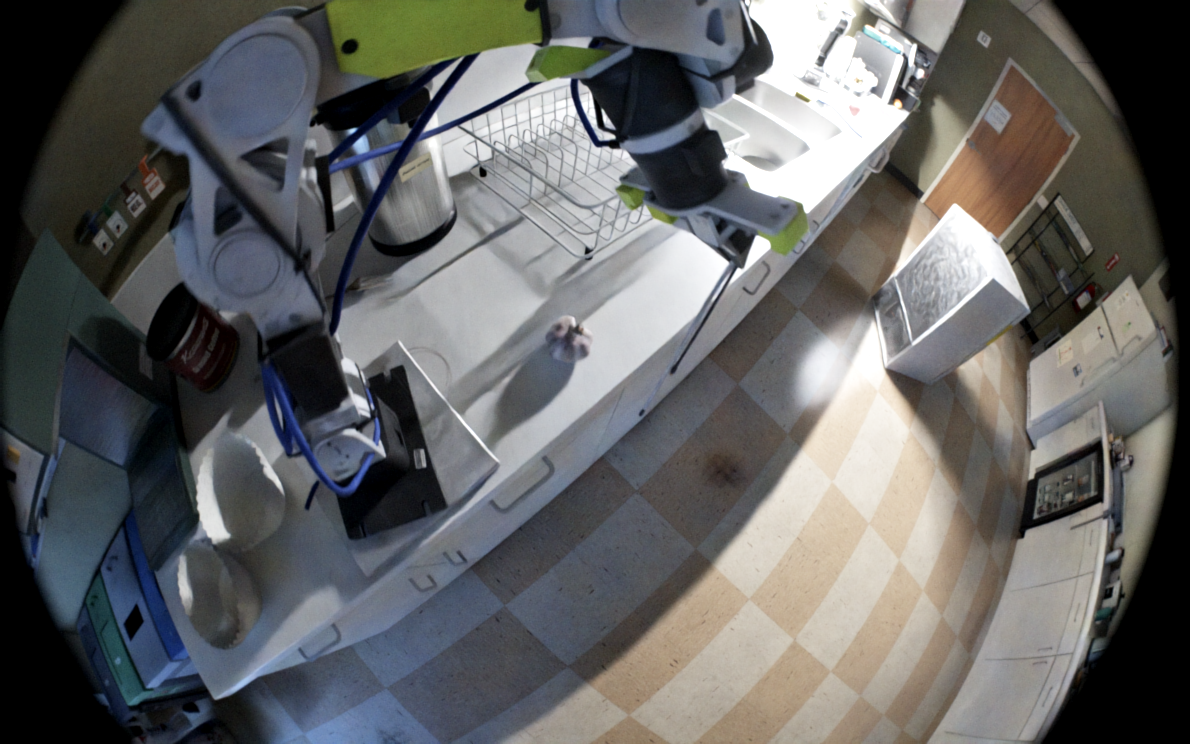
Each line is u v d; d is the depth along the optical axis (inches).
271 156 3.81
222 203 3.41
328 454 10.04
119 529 14.58
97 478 11.29
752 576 45.86
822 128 41.22
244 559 12.16
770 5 34.99
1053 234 52.25
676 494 50.98
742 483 52.14
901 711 30.46
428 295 19.87
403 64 3.58
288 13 2.66
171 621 12.39
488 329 19.19
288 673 30.98
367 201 16.92
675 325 20.16
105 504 12.42
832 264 75.36
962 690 27.81
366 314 19.07
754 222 7.80
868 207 91.27
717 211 8.72
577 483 50.81
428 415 16.25
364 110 11.99
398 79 11.53
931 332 49.80
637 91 6.64
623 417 35.44
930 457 55.38
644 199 10.47
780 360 62.08
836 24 32.04
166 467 11.94
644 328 19.91
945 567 44.46
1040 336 75.36
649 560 46.64
